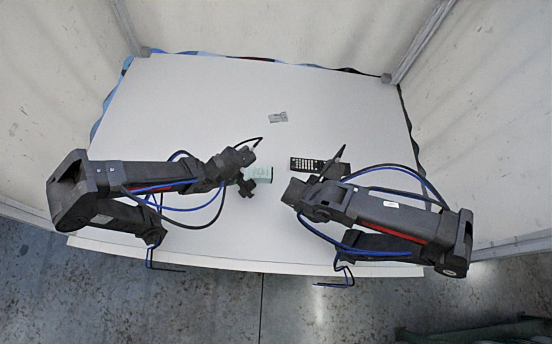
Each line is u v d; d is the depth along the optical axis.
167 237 0.672
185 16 0.875
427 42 0.853
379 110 0.973
